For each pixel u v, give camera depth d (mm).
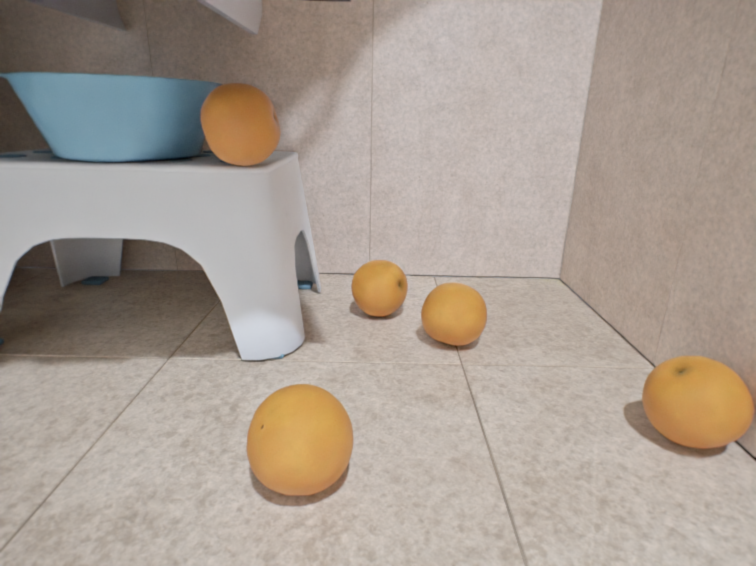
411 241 733
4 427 374
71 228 451
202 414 396
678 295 454
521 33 637
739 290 377
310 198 711
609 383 457
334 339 533
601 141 619
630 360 501
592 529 293
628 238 547
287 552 273
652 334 495
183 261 745
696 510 309
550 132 679
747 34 374
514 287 710
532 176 700
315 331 551
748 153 371
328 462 288
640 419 403
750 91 370
